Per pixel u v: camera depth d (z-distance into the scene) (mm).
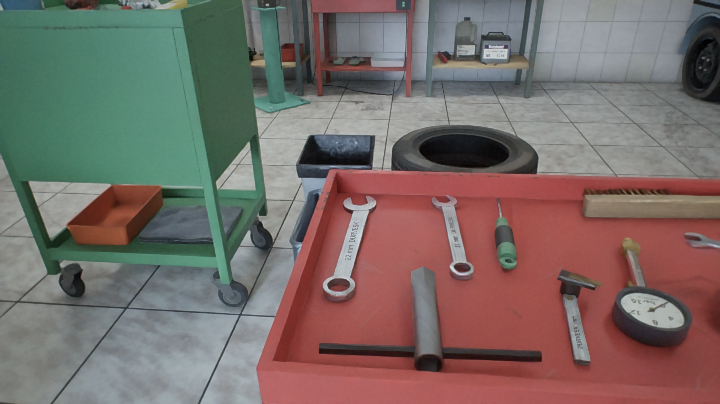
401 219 681
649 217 670
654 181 695
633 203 660
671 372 436
